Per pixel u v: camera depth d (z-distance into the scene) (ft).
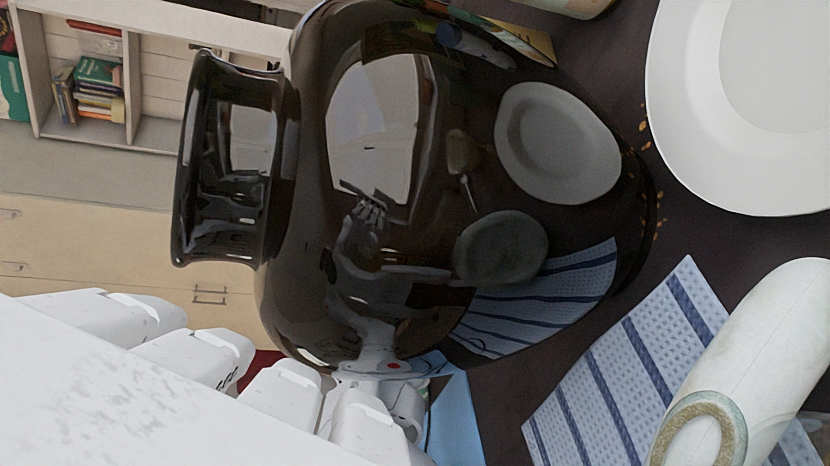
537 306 1.033
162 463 0.167
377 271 0.881
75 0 6.798
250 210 1.000
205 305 9.220
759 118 1.025
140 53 7.832
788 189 0.908
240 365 0.446
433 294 0.917
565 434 1.486
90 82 7.594
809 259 0.730
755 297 0.692
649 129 1.319
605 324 1.389
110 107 7.978
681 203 1.200
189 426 0.193
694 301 1.133
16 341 0.193
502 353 1.119
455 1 2.664
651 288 1.256
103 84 7.643
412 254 0.879
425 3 1.022
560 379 1.540
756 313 0.669
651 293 1.247
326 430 1.662
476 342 1.028
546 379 1.603
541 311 1.050
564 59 1.702
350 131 0.859
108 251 8.001
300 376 0.436
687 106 1.137
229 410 0.216
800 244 0.943
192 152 0.930
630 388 1.279
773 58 1.012
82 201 7.326
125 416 0.181
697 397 0.665
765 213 0.937
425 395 2.457
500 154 0.910
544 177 0.952
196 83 0.957
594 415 1.385
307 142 0.887
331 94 0.881
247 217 1.006
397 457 0.339
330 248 0.877
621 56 1.446
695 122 1.113
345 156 0.856
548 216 0.963
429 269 0.895
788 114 0.972
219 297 9.112
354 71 0.886
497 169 0.906
